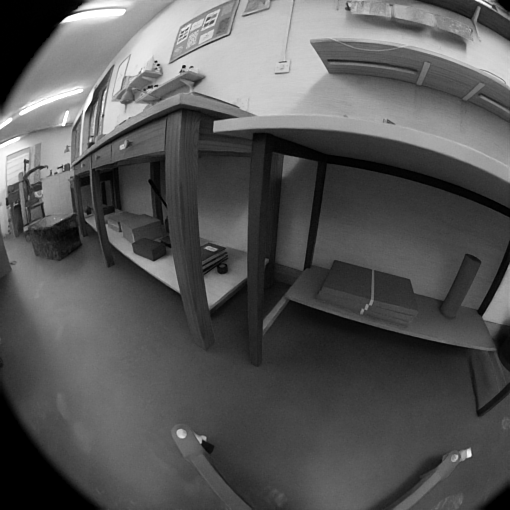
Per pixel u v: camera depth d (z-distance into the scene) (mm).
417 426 421
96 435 204
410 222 833
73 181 1248
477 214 660
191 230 527
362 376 666
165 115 398
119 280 994
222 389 570
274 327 896
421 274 886
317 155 720
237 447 381
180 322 825
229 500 173
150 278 1087
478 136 527
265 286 1176
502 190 254
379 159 585
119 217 1272
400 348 795
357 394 590
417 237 840
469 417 368
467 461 185
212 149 532
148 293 957
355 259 1015
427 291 897
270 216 996
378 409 521
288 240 1139
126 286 962
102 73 1495
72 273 899
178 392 512
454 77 369
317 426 476
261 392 585
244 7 598
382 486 237
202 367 637
